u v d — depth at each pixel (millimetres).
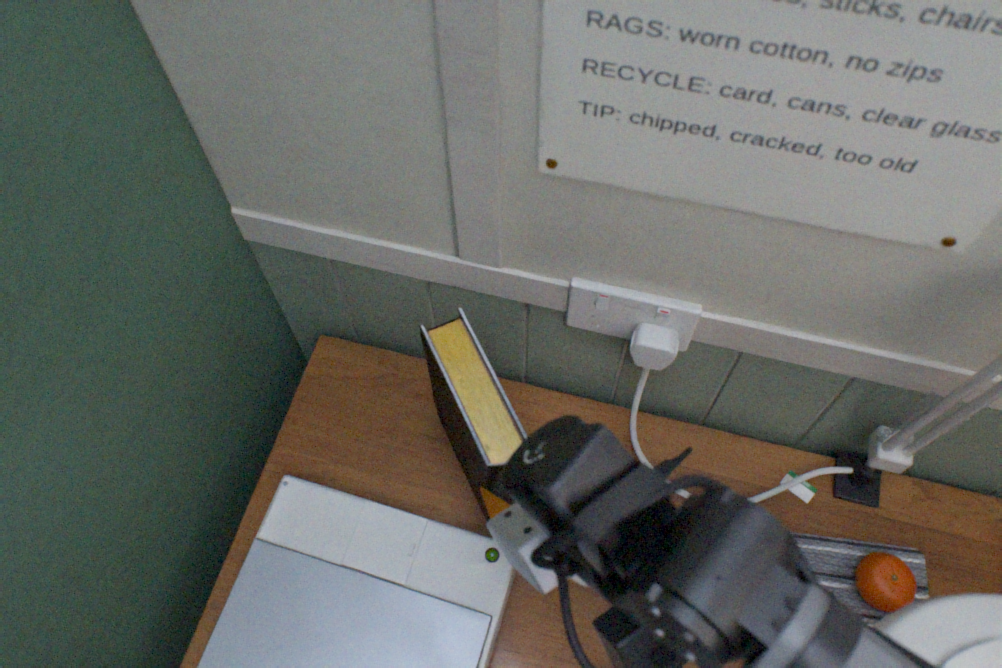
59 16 502
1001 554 787
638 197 597
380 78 564
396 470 848
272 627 706
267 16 542
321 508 766
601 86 511
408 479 843
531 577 526
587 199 615
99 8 535
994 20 403
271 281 878
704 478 422
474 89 539
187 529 828
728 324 698
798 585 378
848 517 809
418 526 753
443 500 831
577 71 506
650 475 424
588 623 769
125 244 620
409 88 564
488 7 477
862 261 590
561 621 771
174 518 795
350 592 718
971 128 462
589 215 631
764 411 823
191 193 693
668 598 379
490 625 712
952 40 418
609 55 488
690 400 847
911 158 492
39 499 588
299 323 954
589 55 492
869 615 761
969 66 428
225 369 830
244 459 927
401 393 889
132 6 570
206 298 759
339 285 851
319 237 763
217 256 761
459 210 663
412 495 834
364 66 558
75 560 649
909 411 674
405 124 598
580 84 514
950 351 655
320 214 739
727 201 571
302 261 819
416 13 504
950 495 816
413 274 774
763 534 386
